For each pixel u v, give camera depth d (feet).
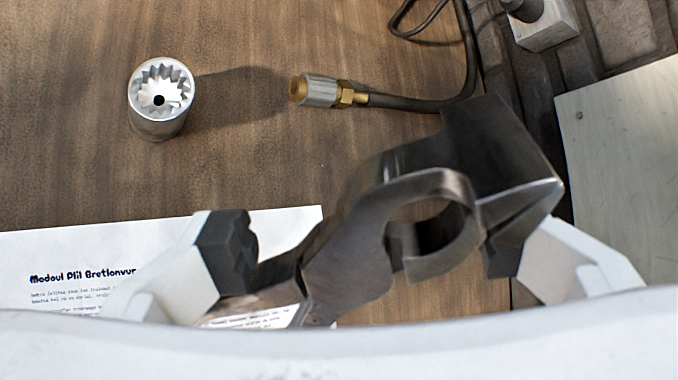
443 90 1.360
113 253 0.752
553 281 0.242
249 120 0.969
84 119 0.751
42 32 0.706
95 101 0.768
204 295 0.297
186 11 0.911
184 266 0.275
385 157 0.261
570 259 0.220
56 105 0.715
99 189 0.757
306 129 1.049
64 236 0.695
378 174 0.250
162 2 0.876
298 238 0.988
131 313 0.219
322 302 0.321
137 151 0.815
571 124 1.131
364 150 1.136
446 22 1.453
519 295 1.411
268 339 0.167
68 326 0.180
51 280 0.665
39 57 0.699
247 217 0.329
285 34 1.058
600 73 1.059
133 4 0.832
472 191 0.202
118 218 0.774
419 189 0.239
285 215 0.979
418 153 0.247
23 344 0.169
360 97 1.071
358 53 1.182
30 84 0.685
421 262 0.282
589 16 1.056
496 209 0.197
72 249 0.702
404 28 1.313
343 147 1.101
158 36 0.865
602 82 1.001
